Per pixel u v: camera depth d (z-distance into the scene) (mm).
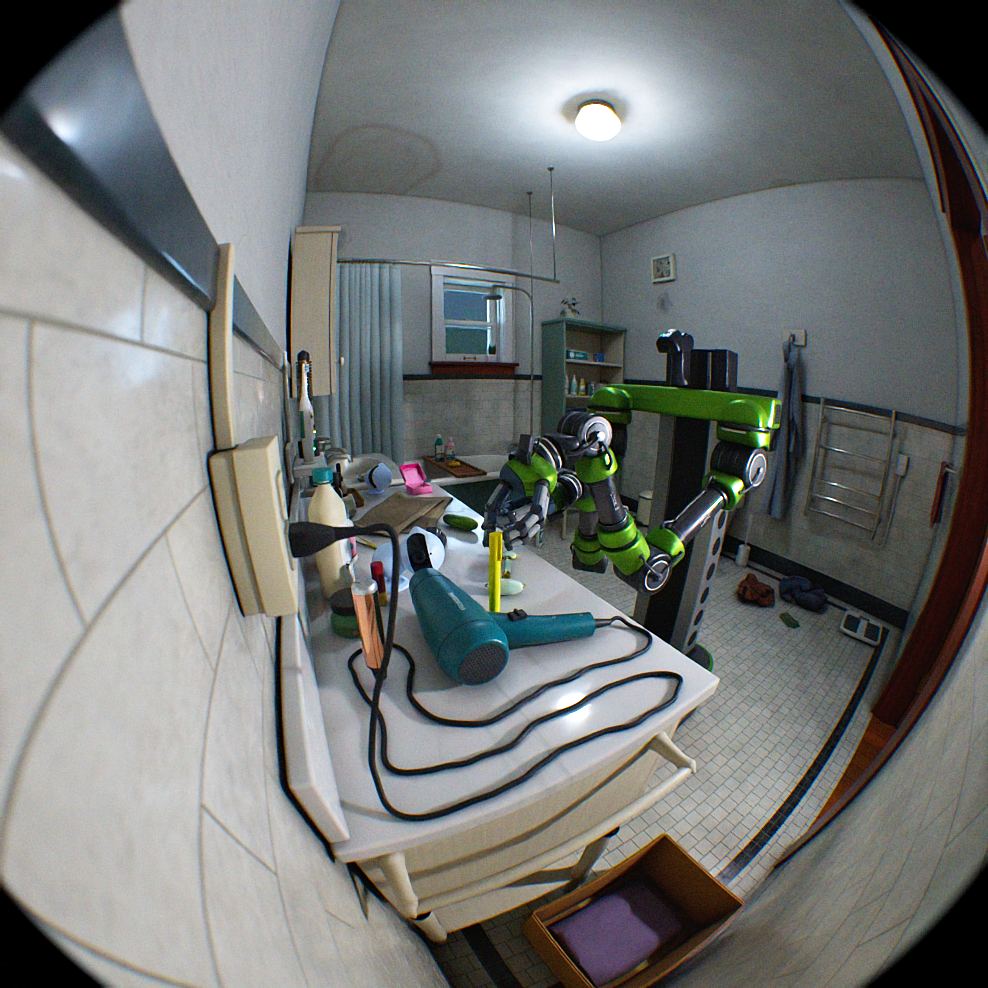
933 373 1022
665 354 2990
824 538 1910
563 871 592
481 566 712
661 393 977
